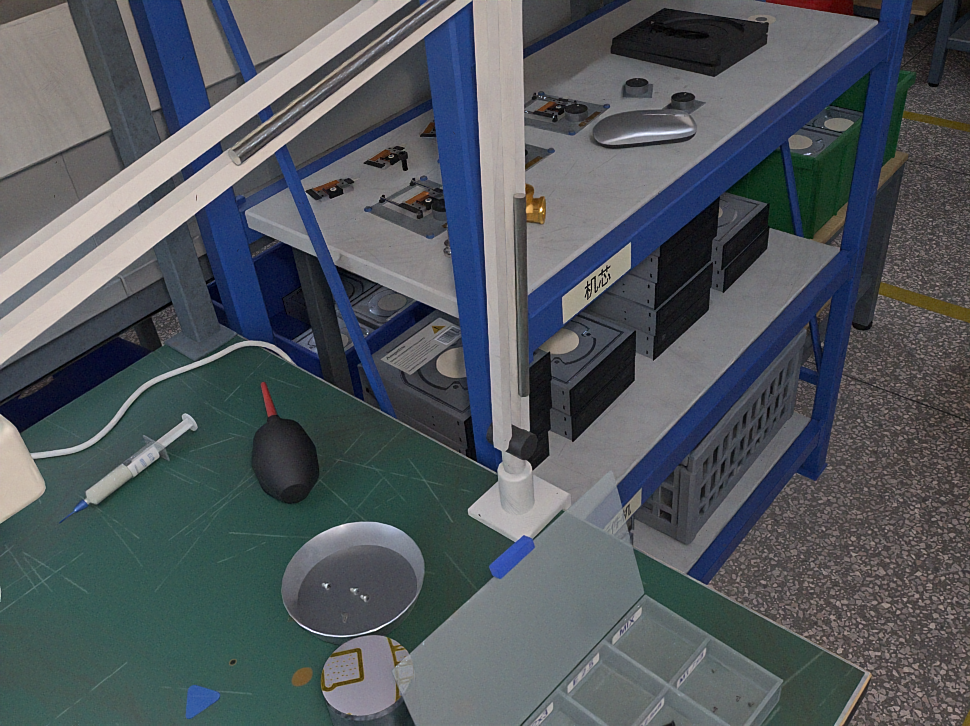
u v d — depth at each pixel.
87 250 1.071
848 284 1.533
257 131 0.434
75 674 0.699
